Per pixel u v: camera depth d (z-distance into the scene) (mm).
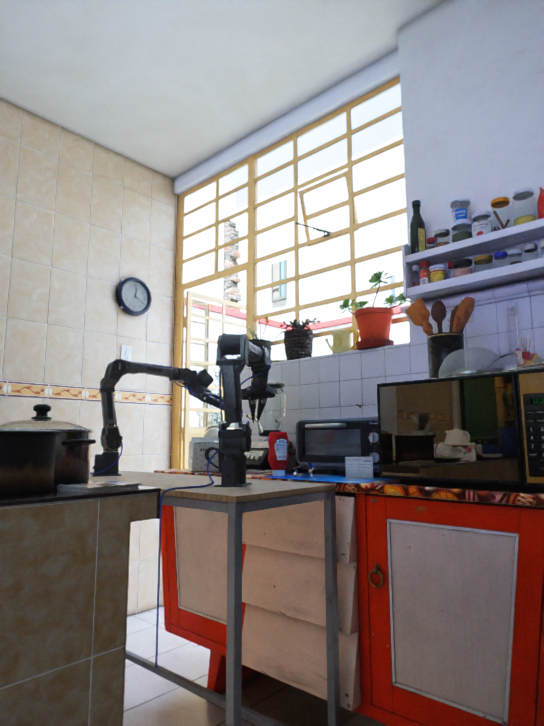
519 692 1123
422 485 1360
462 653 1219
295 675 1489
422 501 1324
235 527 1129
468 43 1897
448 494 1263
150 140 2894
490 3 1854
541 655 1102
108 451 1844
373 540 1409
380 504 1406
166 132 2820
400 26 2104
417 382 1377
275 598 1574
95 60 2284
